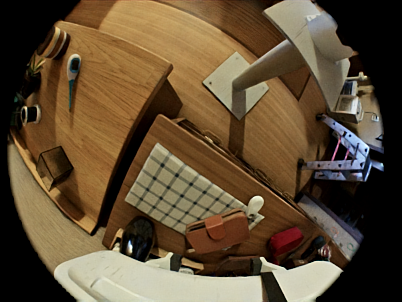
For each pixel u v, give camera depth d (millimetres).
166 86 301
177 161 197
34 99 177
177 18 797
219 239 217
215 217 218
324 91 221
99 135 230
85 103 209
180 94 1002
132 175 203
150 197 213
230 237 217
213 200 219
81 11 564
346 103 744
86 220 273
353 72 739
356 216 897
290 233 247
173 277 63
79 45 165
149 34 831
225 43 889
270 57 416
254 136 1119
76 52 170
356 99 596
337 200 1452
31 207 142
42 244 108
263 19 794
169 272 69
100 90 206
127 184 207
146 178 202
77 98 204
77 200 272
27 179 174
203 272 301
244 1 725
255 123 1088
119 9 685
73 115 213
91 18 654
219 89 992
